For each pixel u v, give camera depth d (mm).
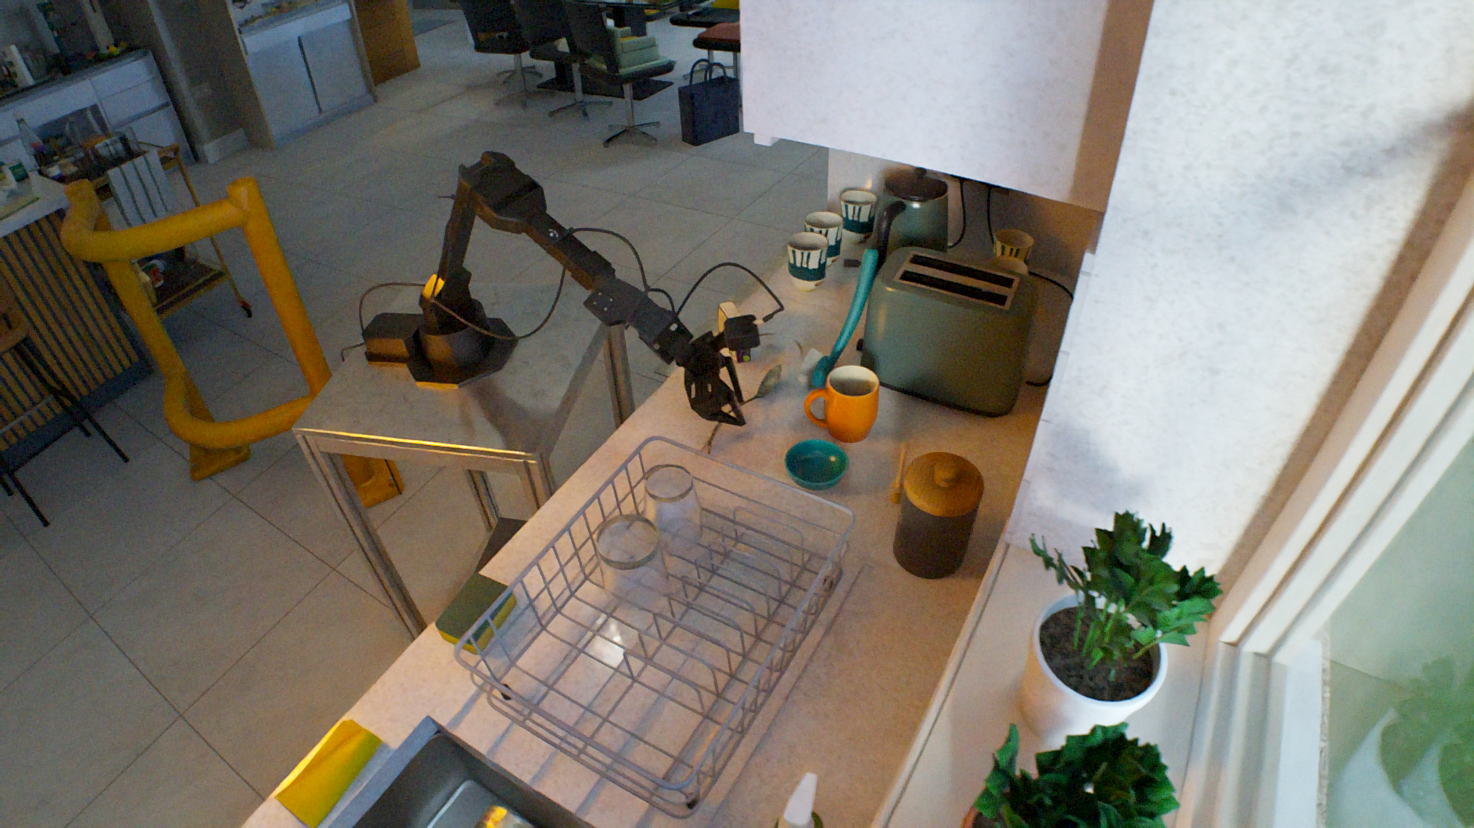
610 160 4298
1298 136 421
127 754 1683
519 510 2332
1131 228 519
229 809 1596
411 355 1369
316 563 2176
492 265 3449
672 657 921
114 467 2507
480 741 835
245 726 1764
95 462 2530
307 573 2147
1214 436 578
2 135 3732
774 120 706
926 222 1368
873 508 1092
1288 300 484
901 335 1198
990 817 441
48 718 1743
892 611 962
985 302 1131
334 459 1328
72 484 2441
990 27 555
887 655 914
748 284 3230
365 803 797
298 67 4894
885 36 603
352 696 1845
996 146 614
